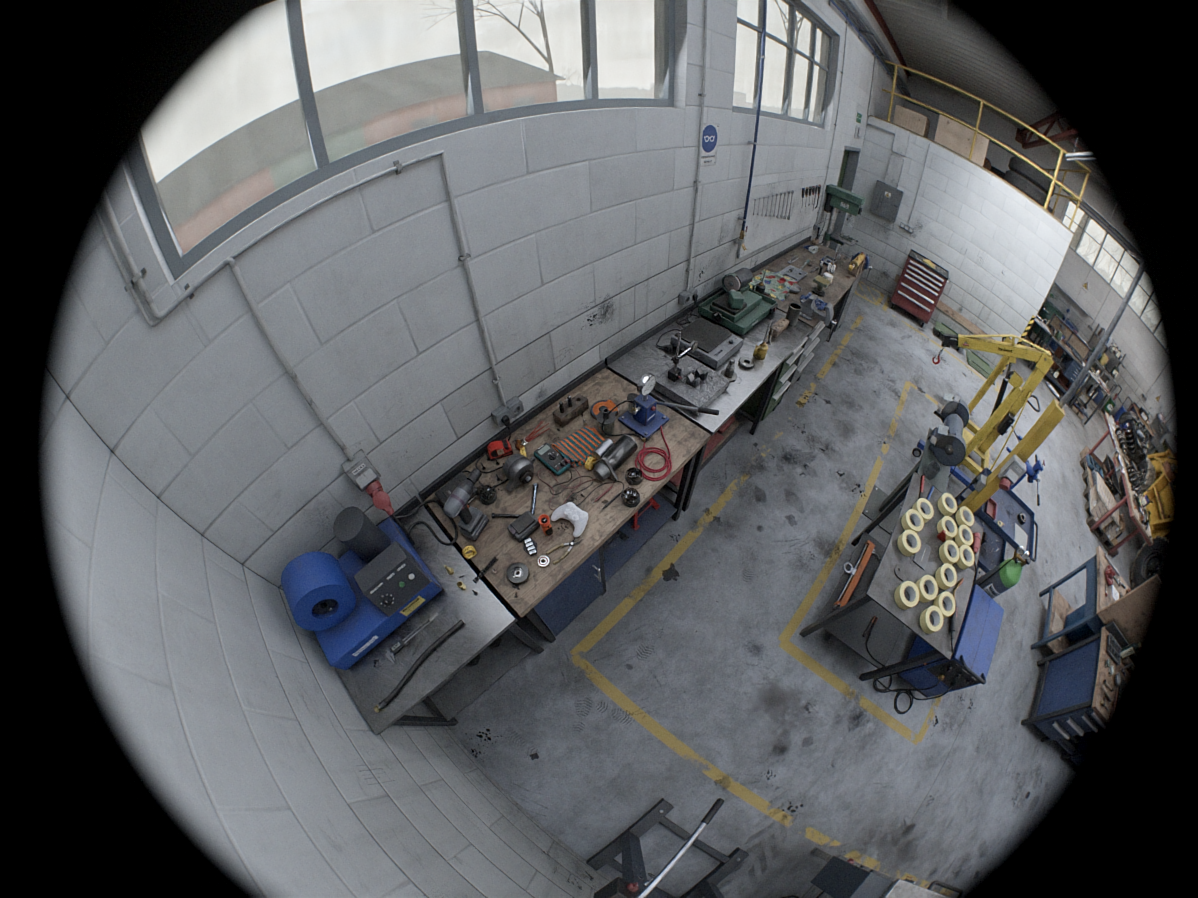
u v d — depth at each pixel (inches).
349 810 22.28
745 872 45.29
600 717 73.21
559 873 39.31
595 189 55.31
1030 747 39.49
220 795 9.24
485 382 64.42
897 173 130.35
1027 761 36.76
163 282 16.74
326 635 45.82
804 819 52.19
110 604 9.70
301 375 37.93
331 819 18.66
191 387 25.24
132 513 18.06
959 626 48.03
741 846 50.38
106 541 12.10
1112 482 81.16
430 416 59.16
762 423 123.30
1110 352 108.70
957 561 55.71
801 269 121.84
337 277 35.09
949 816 38.49
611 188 57.41
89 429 12.68
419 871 20.62
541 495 67.58
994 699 56.72
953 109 127.17
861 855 40.73
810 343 113.04
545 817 57.70
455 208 40.57
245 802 11.11
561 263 60.91
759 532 99.94
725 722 70.89
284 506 43.98
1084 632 44.36
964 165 95.88
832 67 75.53
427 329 49.78
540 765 65.88
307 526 49.08
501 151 39.91
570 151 46.99
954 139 93.63
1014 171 79.13
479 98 33.96
